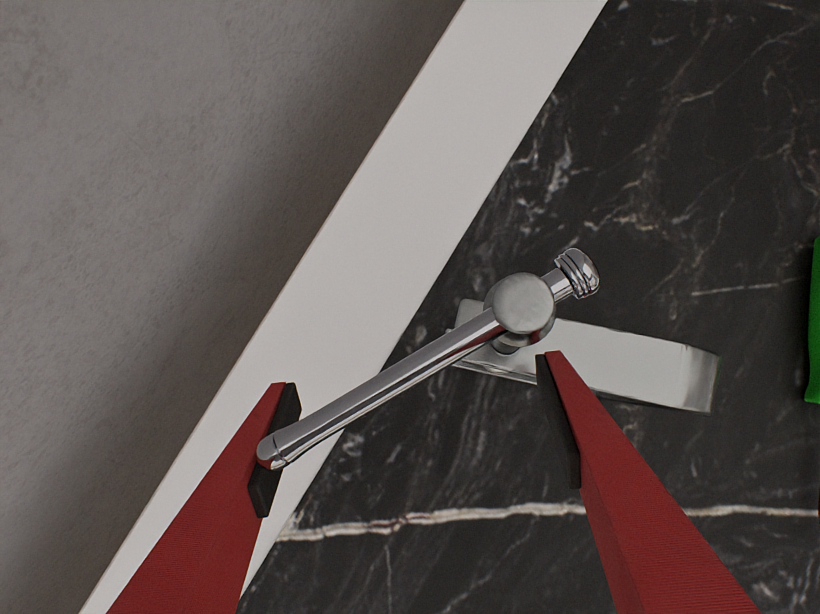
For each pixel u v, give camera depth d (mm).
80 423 337
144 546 303
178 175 294
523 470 290
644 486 83
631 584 70
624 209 301
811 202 293
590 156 306
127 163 257
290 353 308
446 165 313
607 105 308
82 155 232
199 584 80
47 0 185
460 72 318
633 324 294
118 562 303
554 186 305
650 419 288
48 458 326
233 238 383
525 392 295
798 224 292
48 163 219
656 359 163
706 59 306
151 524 304
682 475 283
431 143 315
